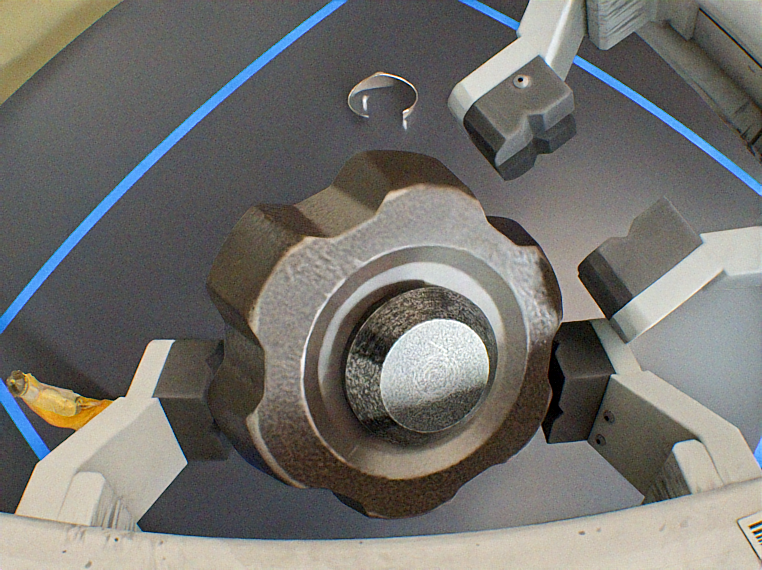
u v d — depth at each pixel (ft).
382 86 1.549
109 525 0.213
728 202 1.401
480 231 0.252
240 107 1.551
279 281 0.225
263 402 0.231
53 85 1.648
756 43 0.210
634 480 0.276
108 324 1.300
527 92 0.271
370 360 0.233
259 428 0.232
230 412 0.247
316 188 1.433
